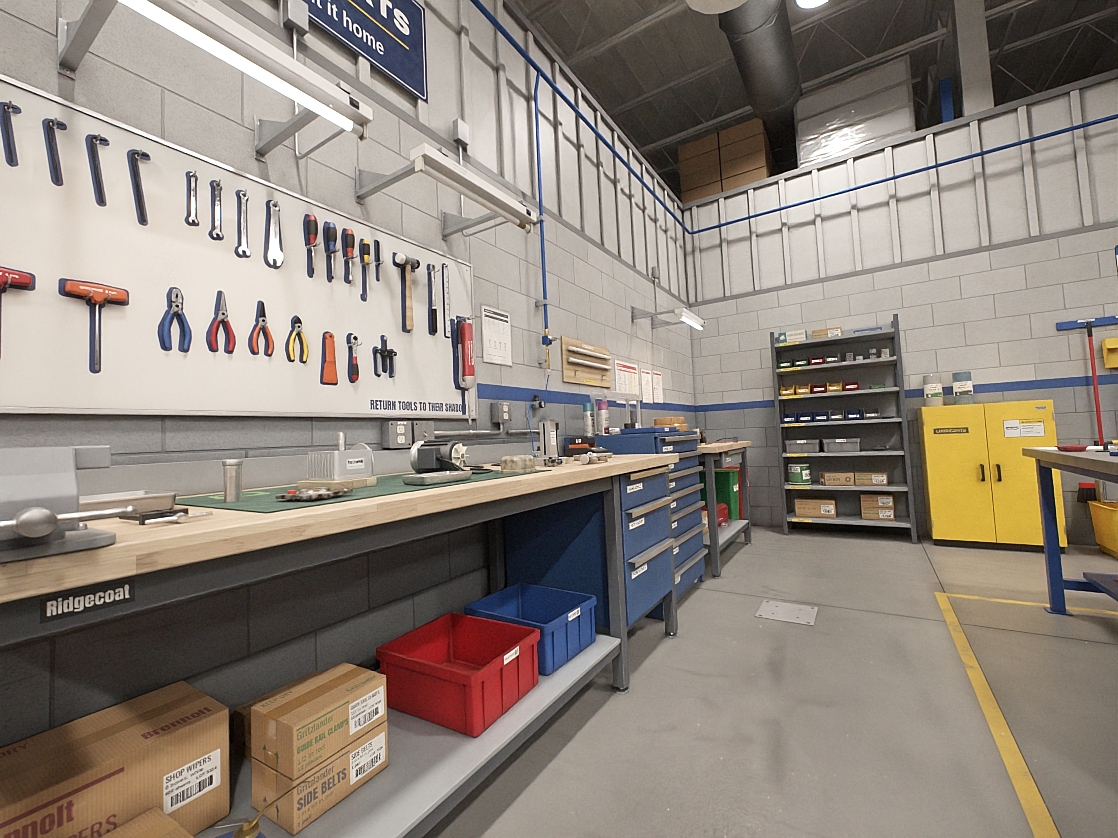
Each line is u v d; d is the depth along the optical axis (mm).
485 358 2375
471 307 2294
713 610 2659
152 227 1265
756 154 5336
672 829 1206
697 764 1437
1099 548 3524
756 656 2100
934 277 4156
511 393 2539
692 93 6743
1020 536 3517
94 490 1116
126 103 1251
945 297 4112
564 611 1926
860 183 4495
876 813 1226
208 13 1007
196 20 1006
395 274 1926
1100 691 1717
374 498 989
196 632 1301
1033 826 1165
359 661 1700
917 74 6575
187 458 1311
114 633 1162
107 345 1173
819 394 4291
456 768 1157
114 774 891
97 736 966
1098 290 3615
